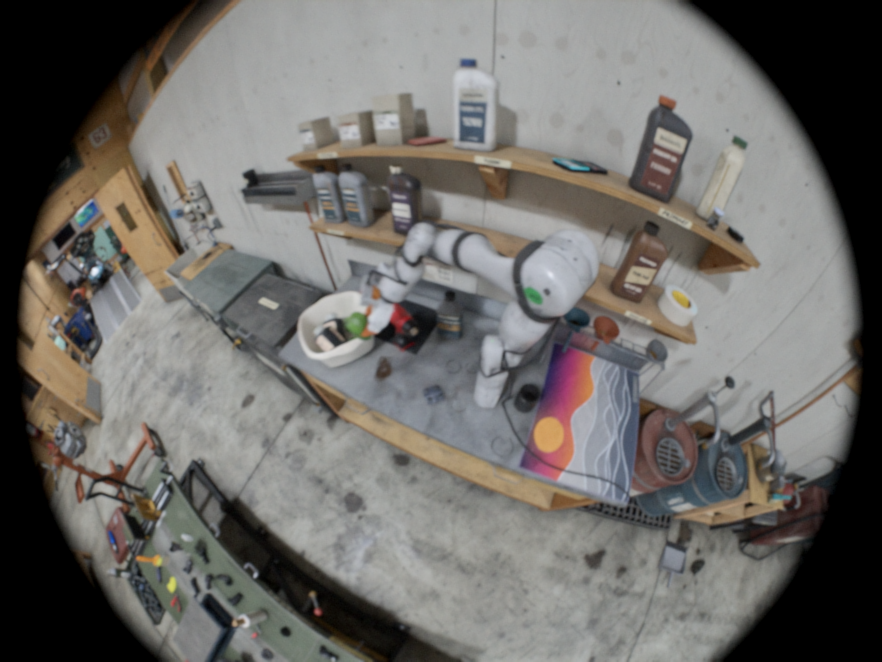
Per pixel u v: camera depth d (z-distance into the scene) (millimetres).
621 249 686
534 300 322
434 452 1483
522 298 339
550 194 676
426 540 1339
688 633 608
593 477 743
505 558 1250
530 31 336
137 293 3195
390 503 1480
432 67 498
